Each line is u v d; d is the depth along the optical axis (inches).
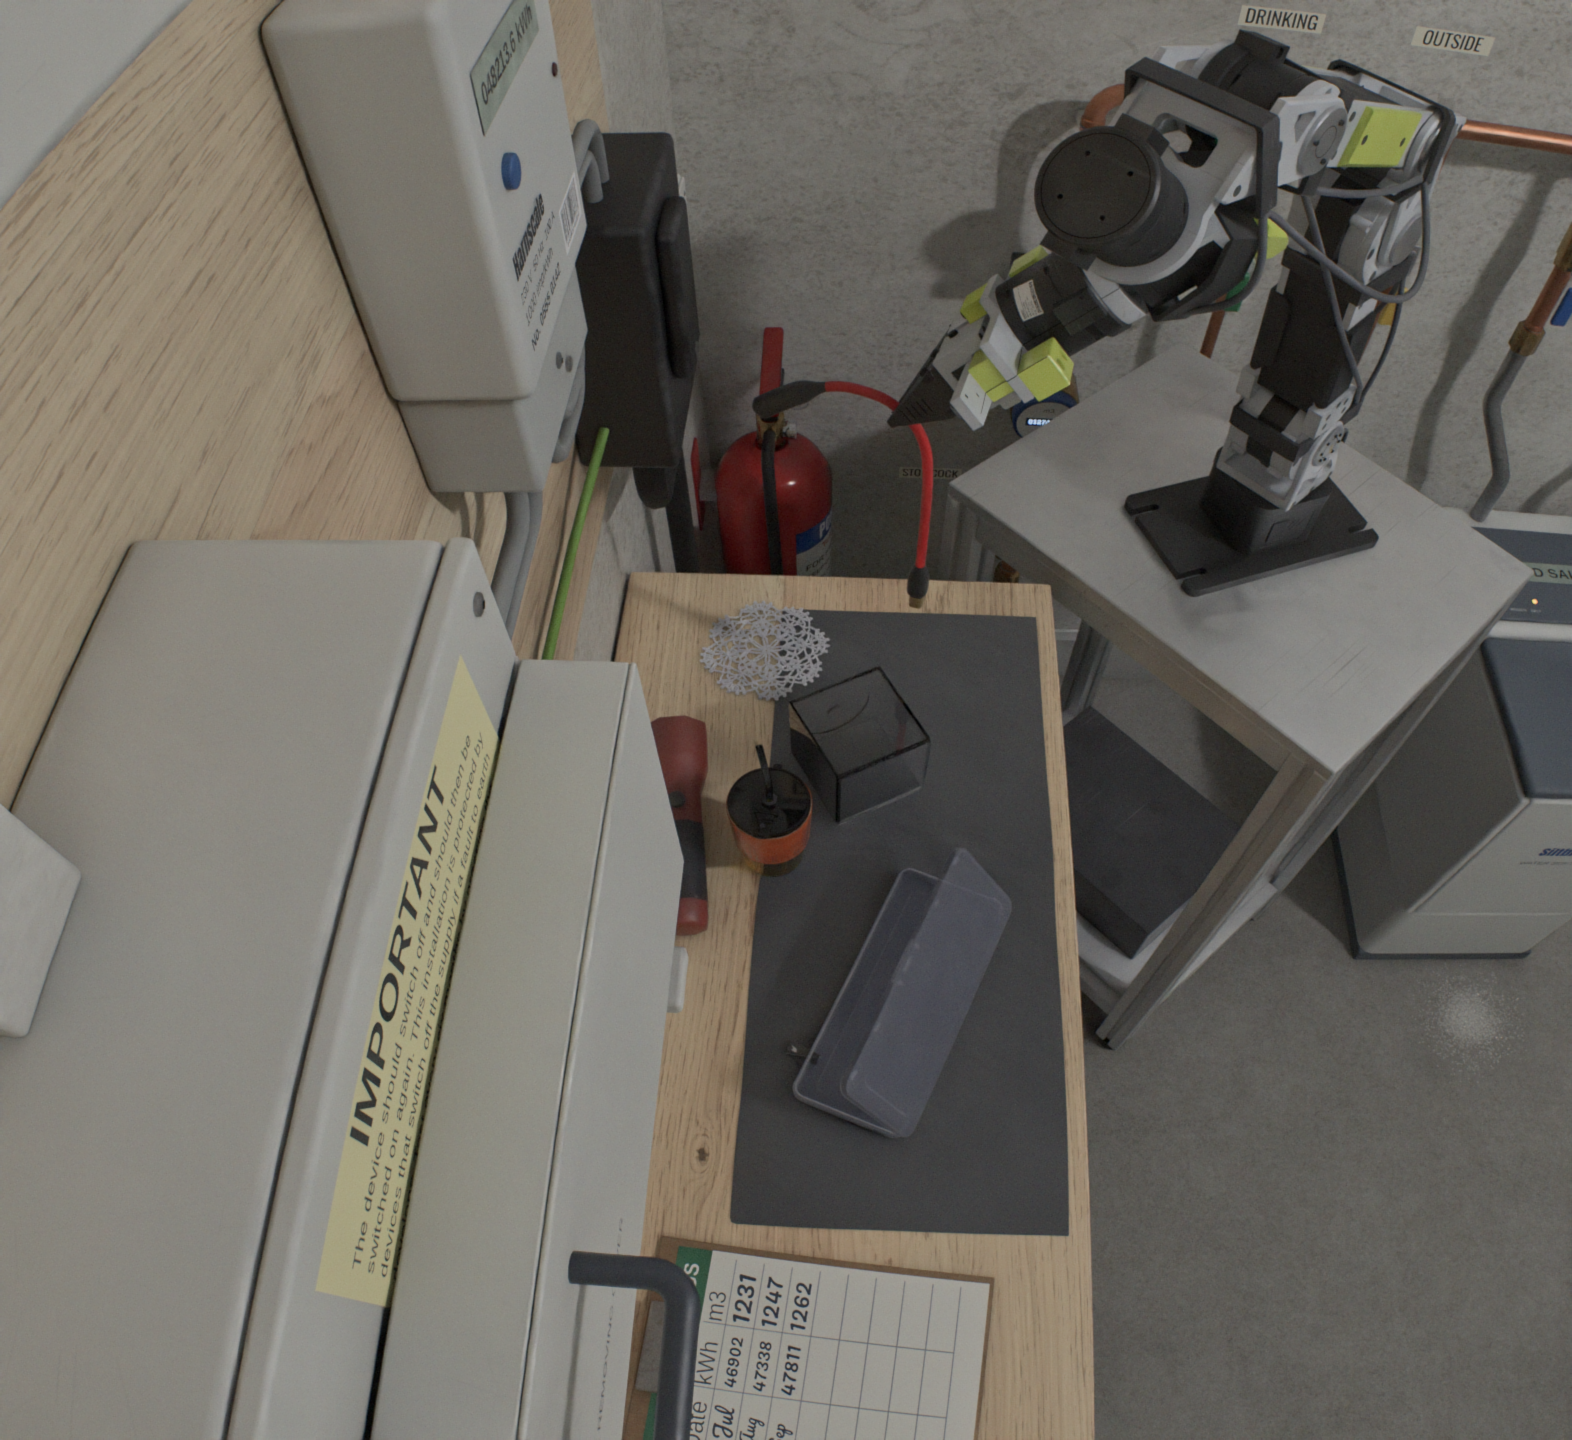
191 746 9.90
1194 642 39.39
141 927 8.94
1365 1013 65.83
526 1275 9.21
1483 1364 54.28
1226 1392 54.52
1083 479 43.72
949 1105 31.31
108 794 9.64
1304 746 37.01
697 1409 26.88
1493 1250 57.66
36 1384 6.94
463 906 11.27
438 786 10.47
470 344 16.90
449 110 13.54
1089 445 44.76
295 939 8.88
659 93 42.79
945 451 62.84
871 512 67.44
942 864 35.39
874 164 47.90
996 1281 28.68
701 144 47.42
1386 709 37.75
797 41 43.08
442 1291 9.13
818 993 33.19
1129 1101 63.51
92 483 10.65
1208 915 47.85
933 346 56.58
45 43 5.24
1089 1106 63.44
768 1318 28.14
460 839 11.14
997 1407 26.90
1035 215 49.60
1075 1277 28.66
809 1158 30.58
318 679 10.28
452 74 13.17
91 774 9.75
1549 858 54.94
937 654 39.75
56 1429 6.78
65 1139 7.95
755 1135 30.95
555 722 12.27
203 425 12.64
